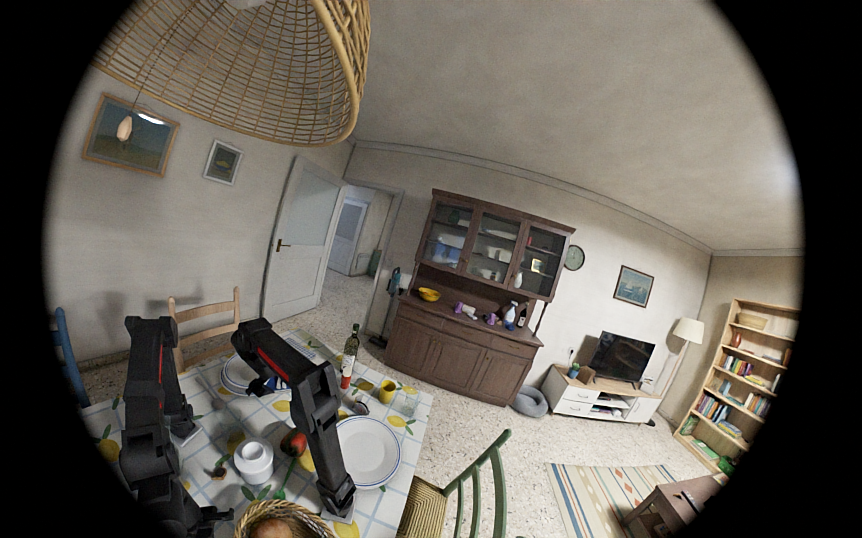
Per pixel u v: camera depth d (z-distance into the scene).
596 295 1.768
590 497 0.559
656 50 0.326
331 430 0.263
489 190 2.096
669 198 1.107
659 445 0.812
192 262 0.988
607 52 0.479
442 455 0.970
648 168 0.988
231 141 1.043
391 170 2.378
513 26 0.576
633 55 0.415
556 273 1.583
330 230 2.485
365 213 4.657
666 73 0.376
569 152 1.345
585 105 0.839
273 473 0.262
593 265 1.793
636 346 1.416
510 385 1.528
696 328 1.073
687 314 1.374
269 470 0.248
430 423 1.250
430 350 1.713
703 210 0.903
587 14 0.373
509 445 1.105
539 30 0.545
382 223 5.571
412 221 2.290
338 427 0.471
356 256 4.677
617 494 0.512
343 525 0.205
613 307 1.704
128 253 0.529
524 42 0.638
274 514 0.166
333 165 2.284
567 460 0.918
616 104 0.708
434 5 0.571
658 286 1.544
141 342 0.135
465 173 2.164
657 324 1.514
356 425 0.507
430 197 2.250
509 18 0.543
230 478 0.193
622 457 0.824
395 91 1.315
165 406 0.176
